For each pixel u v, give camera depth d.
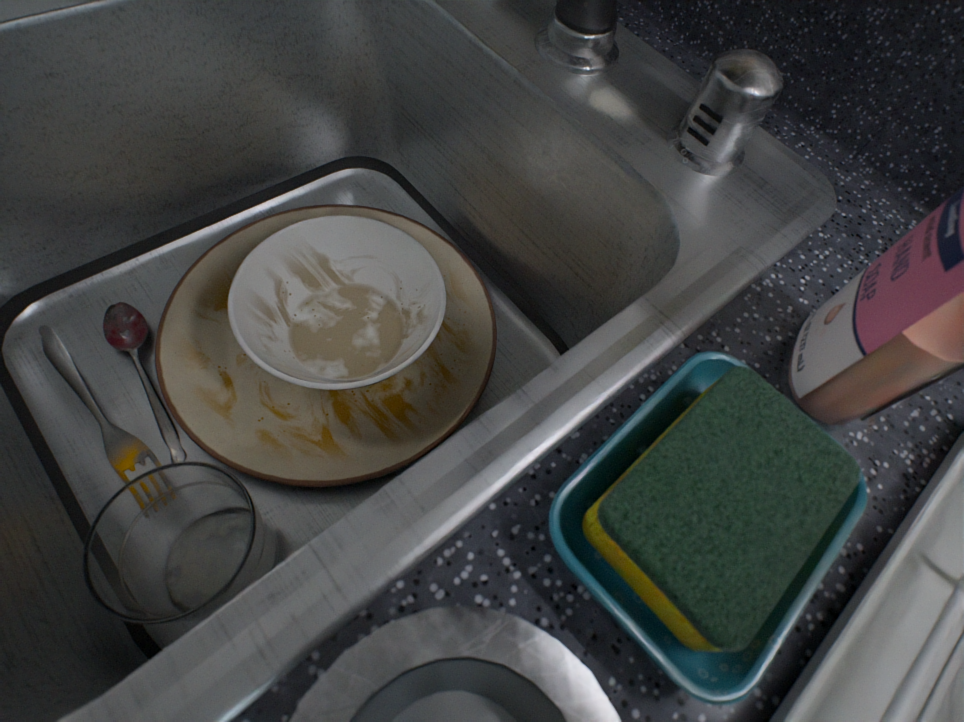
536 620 0.195
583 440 0.233
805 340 0.252
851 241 0.322
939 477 0.234
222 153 0.452
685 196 0.317
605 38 0.353
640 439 0.228
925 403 0.270
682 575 0.174
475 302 0.474
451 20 0.378
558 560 0.207
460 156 0.451
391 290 0.456
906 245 0.207
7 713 0.194
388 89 0.477
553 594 0.201
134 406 0.404
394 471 0.408
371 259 0.449
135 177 0.417
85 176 0.393
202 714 0.166
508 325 0.487
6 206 0.372
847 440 0.253
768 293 0.291
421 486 0.211
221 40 0.390
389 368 0.401
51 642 0.256
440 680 0.173
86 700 0.230
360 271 0.455
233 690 0.170
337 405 0.422
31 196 0.378
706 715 0.188
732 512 0.187
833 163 0.358
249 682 0.171
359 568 0.192
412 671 0.162
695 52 0.401
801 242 0.315
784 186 0.335
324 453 0.395
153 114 0.394
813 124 0.369
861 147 0.354
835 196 0.337
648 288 0.327
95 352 0.420
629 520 0.180
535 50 0.369
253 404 0.413
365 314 0.451
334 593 0.187
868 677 0.197
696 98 0.314
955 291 0.175
